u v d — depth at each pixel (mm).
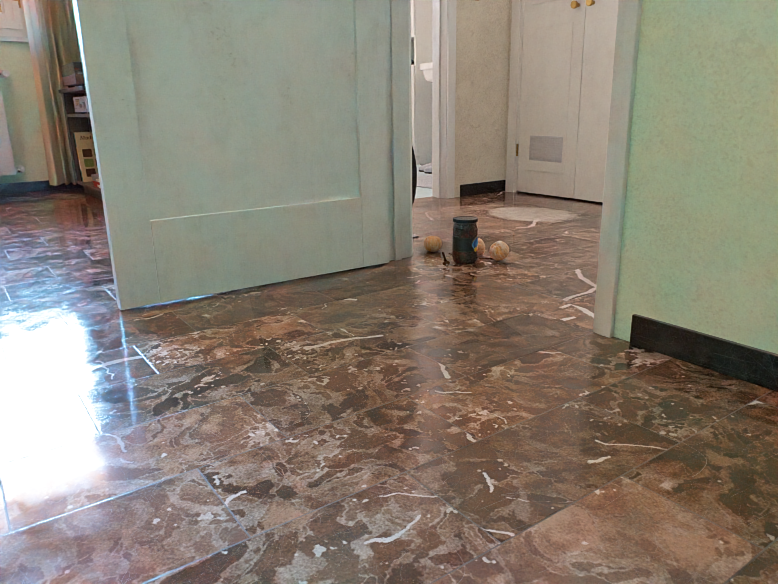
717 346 1252
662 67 1255
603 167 3275
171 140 1683
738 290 1211
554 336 1472
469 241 2104
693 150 1234
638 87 1304
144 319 1643
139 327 1584
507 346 1417
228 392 1214
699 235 1254
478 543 786
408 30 2049
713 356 1263
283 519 839
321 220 1973
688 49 1207
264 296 1823
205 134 1729
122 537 809
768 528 804
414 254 2296
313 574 739
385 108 2010
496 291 1830
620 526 813
